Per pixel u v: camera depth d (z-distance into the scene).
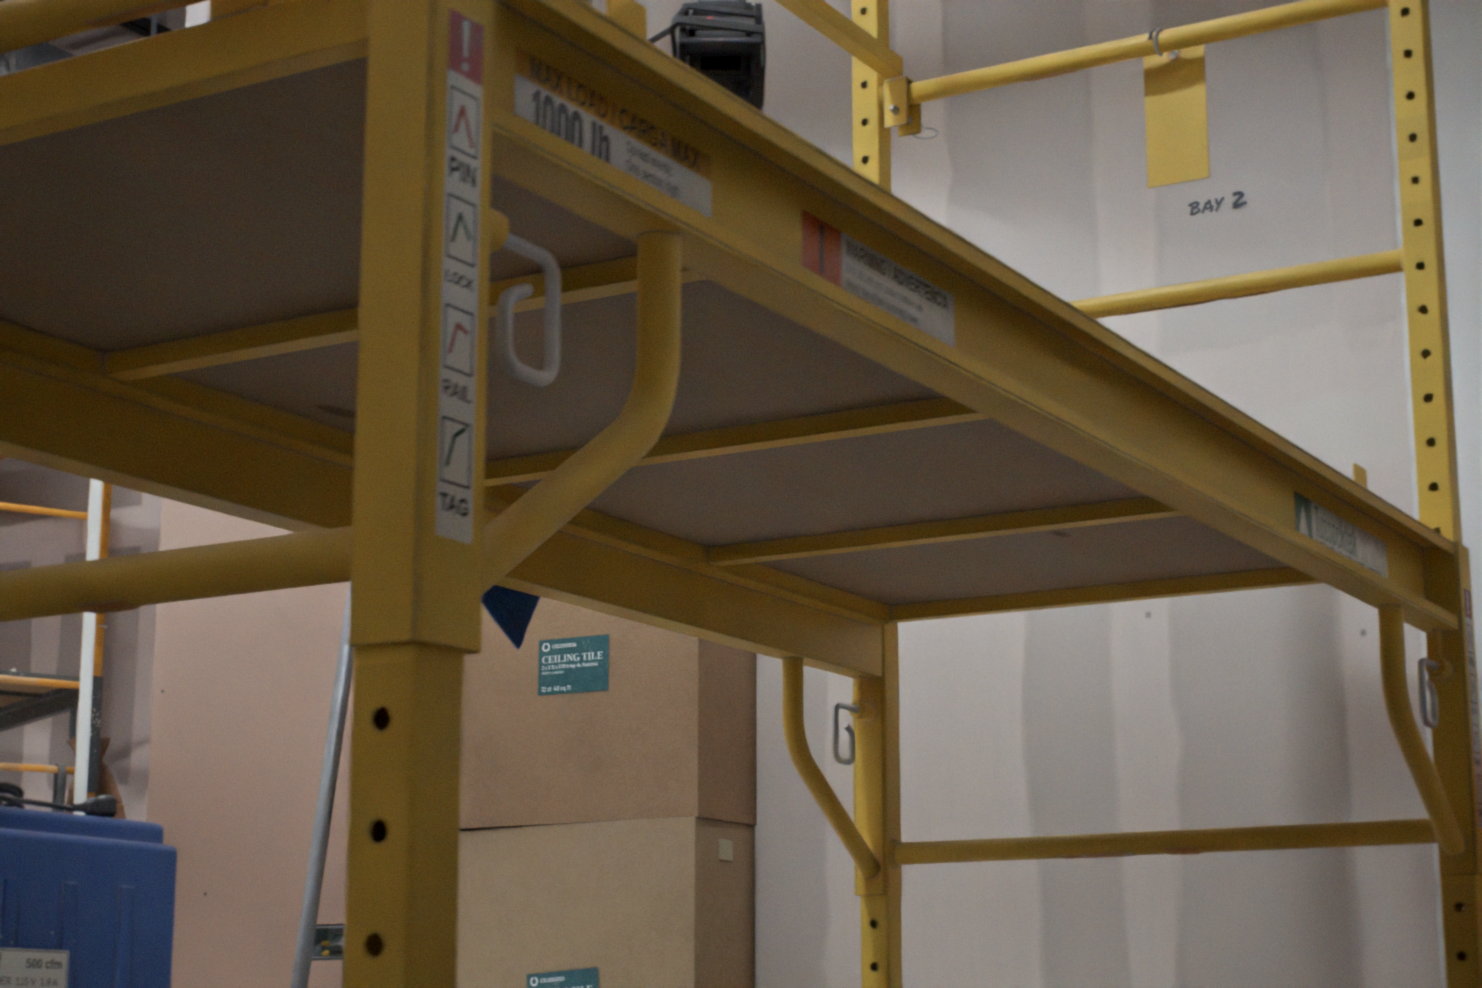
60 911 3.172
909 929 4.335
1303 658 4.073
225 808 5.160
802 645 2.930
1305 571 2.413
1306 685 4.062
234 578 1.230
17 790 3.258
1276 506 2.362
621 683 4.479
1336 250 4.173
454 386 1.194
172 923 3.341
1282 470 2.390
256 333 1.884
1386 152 4.160
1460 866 2.703
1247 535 2.244
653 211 1.379
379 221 1.208
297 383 2.054
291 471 2.178
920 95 3.240
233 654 5.226
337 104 1.448
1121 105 4.422
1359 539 2.582
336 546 1.198
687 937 4.314
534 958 4.466
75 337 1.921
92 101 1.400
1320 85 4.241
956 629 4.395
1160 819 4.144
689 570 2.730
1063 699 4.271
